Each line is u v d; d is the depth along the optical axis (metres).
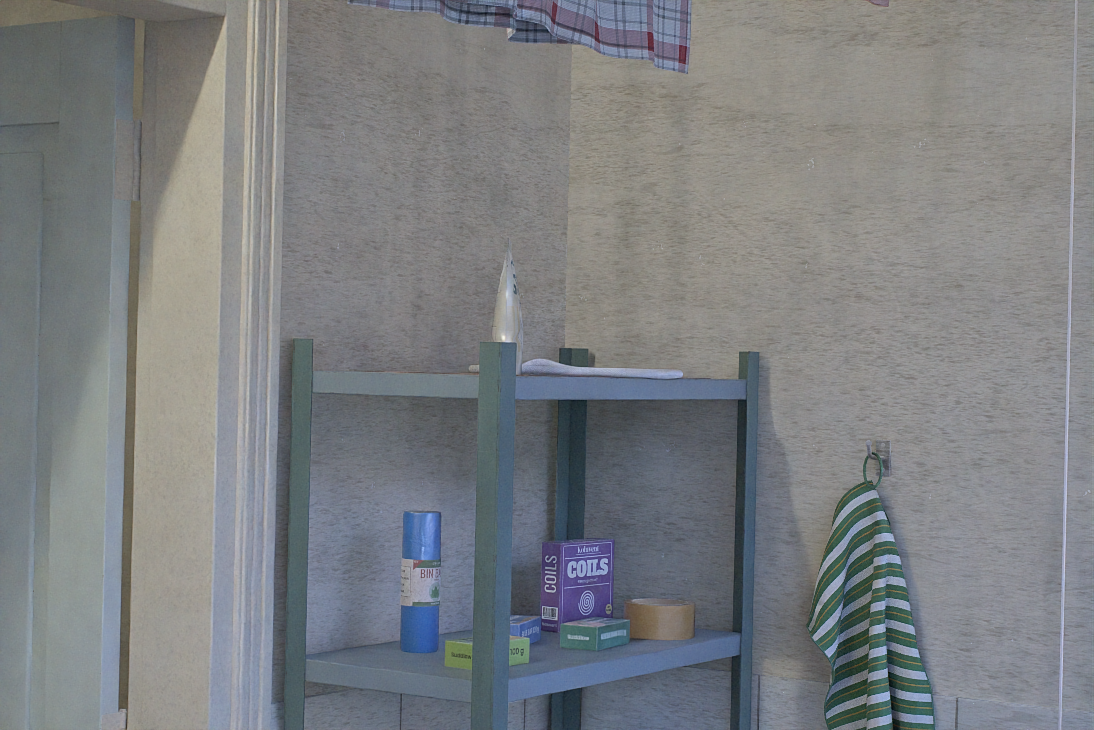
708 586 3.106
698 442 3.119
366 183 2.846
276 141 2.674
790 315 3.039
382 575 2.890
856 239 2.984
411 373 2.598
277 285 2.680
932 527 2.914
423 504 2.963
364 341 2.849
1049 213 2.829
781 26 3.055
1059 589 2.813
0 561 2.786
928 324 2.922
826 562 2.951
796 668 3.025
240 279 2.644
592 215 3.228
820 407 3.011
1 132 2.806
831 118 3.008
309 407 2.674
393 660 2.682
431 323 2.971
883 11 2.966
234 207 2.632
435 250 2.976
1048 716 2.808
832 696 2.967
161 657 2.657
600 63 3.224
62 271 2.726
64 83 2.730
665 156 3.158
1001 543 2.858
